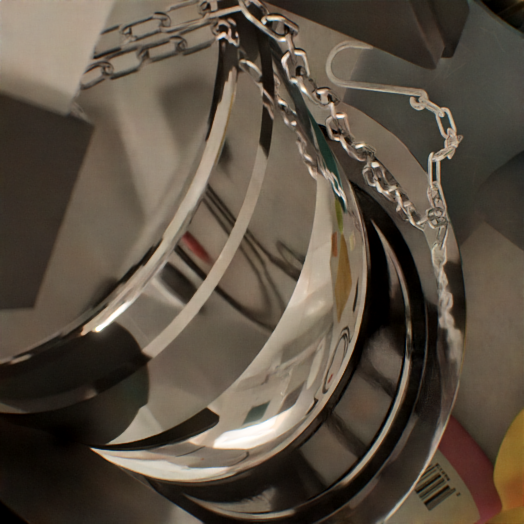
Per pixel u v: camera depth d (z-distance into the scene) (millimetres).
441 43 113
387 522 423
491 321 456
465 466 460
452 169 371
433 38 110
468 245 457
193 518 117
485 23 335
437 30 110
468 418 477
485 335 460
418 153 372
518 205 369
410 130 370
